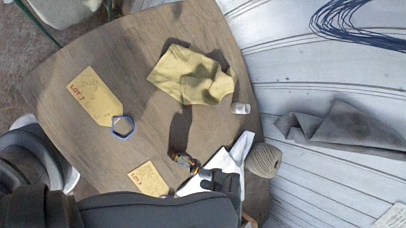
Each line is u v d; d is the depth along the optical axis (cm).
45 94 16.4
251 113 39.4
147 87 24.5
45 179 27.7
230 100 34.2
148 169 27.4
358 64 10.9
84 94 19.7
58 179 31.6
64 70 17.3
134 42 21.7
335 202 26.9
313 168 34.0
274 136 45.2
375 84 8.7
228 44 31.0
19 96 57.5
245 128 39.2
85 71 19.0
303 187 41.4
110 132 22.9
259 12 23.5
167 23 23.4
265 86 36.6
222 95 32.4
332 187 27.7
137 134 25.3
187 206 5.5
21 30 45.8
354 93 14.3
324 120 22.2
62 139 19.1
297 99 29.6
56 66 16.5
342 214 24.1
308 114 28.5
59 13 35.7
